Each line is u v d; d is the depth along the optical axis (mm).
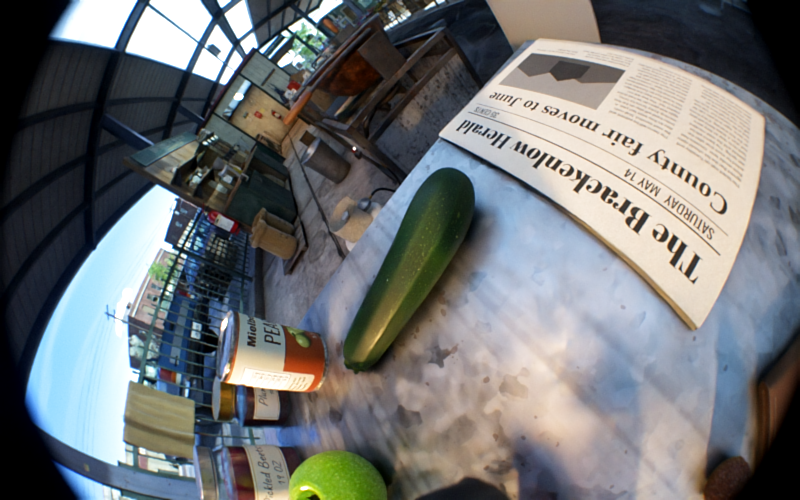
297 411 246
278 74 4316
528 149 178
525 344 134
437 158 263
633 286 102
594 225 124
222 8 4178
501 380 134
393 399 176
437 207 165
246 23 6929
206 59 5984
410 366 181
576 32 865
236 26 6423
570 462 82
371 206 1144
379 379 193
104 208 2863
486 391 136
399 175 1040
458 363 158
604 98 141
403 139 968
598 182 130
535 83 199
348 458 136
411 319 199
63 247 1295
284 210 2586
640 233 102
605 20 952
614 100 134
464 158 236
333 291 290
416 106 912
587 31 812
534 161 171
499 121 212
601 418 85
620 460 63
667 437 50
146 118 3768
